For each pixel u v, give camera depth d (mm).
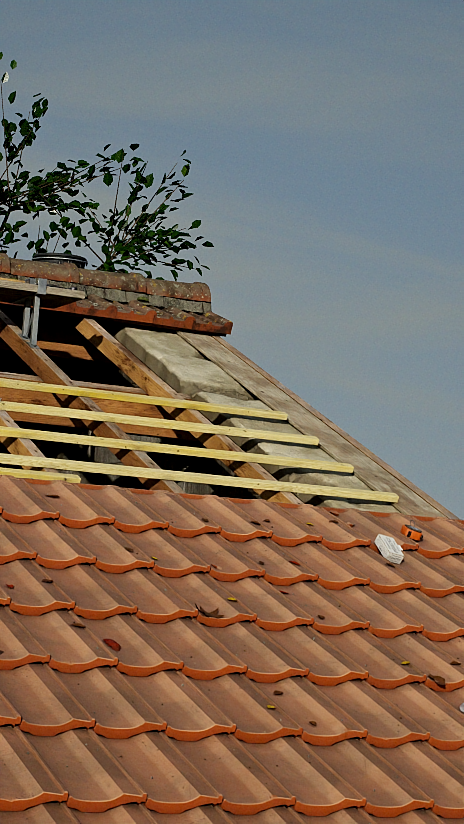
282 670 5400
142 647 5338
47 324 9721
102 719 4829
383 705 5336
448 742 5214
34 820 4278
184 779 4575
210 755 4817
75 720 4740
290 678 5399
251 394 8975
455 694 5625
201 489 8908
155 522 6380
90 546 6085
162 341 9511
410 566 6672
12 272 9586
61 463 6994
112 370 10054
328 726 5112
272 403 8718
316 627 5844
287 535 6635
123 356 8969
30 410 7617
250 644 5587
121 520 6369
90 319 9489
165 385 8565
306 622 5825
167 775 4614
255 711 5100
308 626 5839
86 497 6524
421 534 6927
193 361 9245
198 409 8282
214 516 6694
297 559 6367
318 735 5040
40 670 5049
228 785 4645
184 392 8853
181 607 5662
